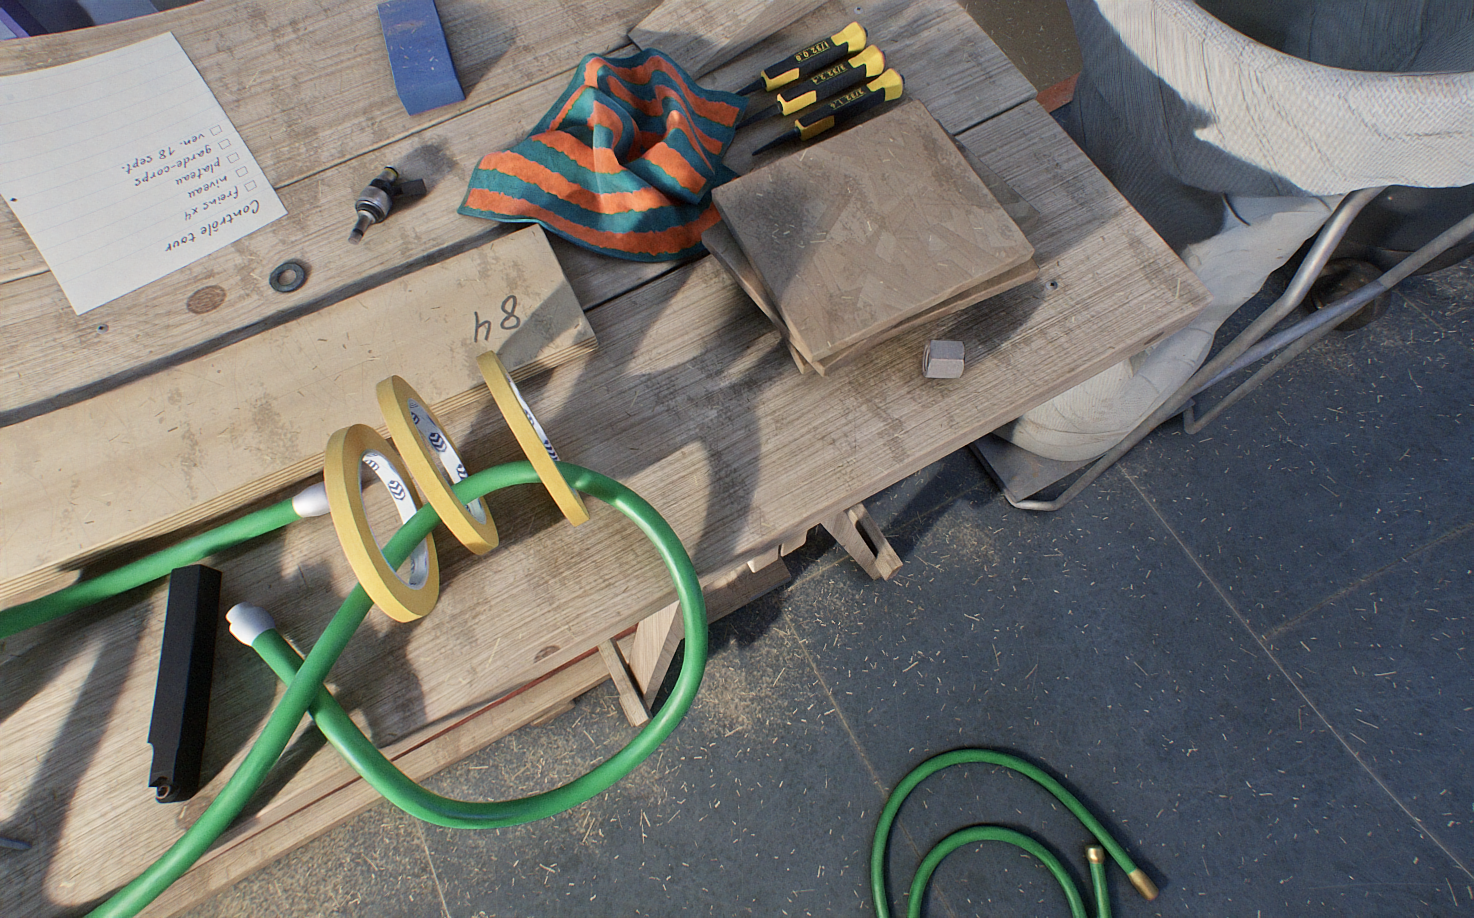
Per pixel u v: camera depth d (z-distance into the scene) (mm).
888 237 509
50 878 432
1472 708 1167
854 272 500
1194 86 604
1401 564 1241
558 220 569
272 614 477
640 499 465
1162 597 1231
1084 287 546
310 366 519
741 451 508
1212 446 1320
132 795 443
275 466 493
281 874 1122
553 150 583
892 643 1214
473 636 469
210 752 449
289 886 1116
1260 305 1417
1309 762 1141
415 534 462
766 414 517
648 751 496
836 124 599
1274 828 1111
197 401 511
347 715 443
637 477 503
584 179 586
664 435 514
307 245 576
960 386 521
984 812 1125
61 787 446
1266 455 1312
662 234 555
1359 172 601
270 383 515
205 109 625
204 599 467
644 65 619
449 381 512
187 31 655
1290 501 1282
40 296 564
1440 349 1374
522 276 541
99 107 626
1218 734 1156
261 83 635
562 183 582
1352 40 845
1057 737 1159
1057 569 1251
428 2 657
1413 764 1141
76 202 593
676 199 575
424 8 653
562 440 514
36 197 594
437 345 522
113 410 510
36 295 564
